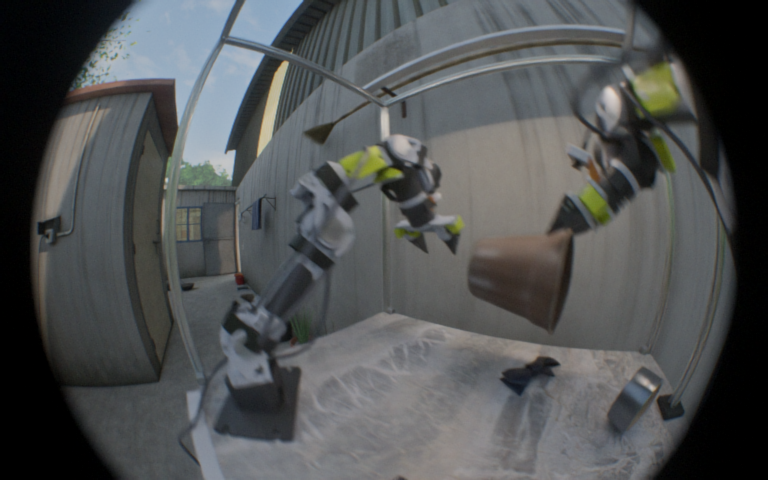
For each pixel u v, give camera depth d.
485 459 0.134
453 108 0.685
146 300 0.844
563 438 0.113
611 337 0.341
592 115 0.328
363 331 0.532
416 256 0.877
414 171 0.379
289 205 1.770
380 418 0.231
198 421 0.138
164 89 0.513
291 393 0.259
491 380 0.291
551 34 0.163
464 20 0.520
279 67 2.895
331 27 1.502
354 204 0.282
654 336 0.135
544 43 0.282
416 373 0.343
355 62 1.065
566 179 0.453
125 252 0.570
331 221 0.263
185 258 3.749
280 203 1.945
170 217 0.210
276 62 2.683
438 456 0.155
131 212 0.647
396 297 0.968
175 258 0.220
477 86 0.595
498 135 0.588
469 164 0.682
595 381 0.181
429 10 0.722
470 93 0.623
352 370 0.355
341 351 0.425
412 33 0.731
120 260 0.520
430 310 0.844
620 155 0.116
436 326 0.551
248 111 4.235
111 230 0.448
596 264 0.404
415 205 0.377
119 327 0.451
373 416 0.235
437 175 0.406
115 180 0.423
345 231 0.278
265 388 0.205
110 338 0.357
